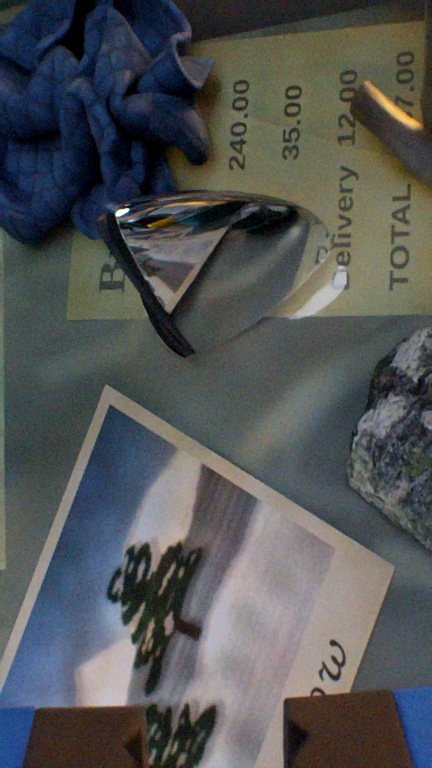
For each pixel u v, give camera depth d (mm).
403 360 294
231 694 308
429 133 295
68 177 332
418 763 82
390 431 284
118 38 309
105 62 308
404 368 291
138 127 313
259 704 305
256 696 305
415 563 306
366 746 84
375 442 286
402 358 295
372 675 305
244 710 306
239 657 309
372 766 82
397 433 282
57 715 90
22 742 86
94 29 316
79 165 330
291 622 305
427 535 283
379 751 83
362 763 82
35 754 85
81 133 321
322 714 89
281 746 300
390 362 300
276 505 313
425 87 283
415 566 305
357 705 89
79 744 86
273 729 302
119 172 314
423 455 278
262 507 314
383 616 306
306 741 85
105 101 309
